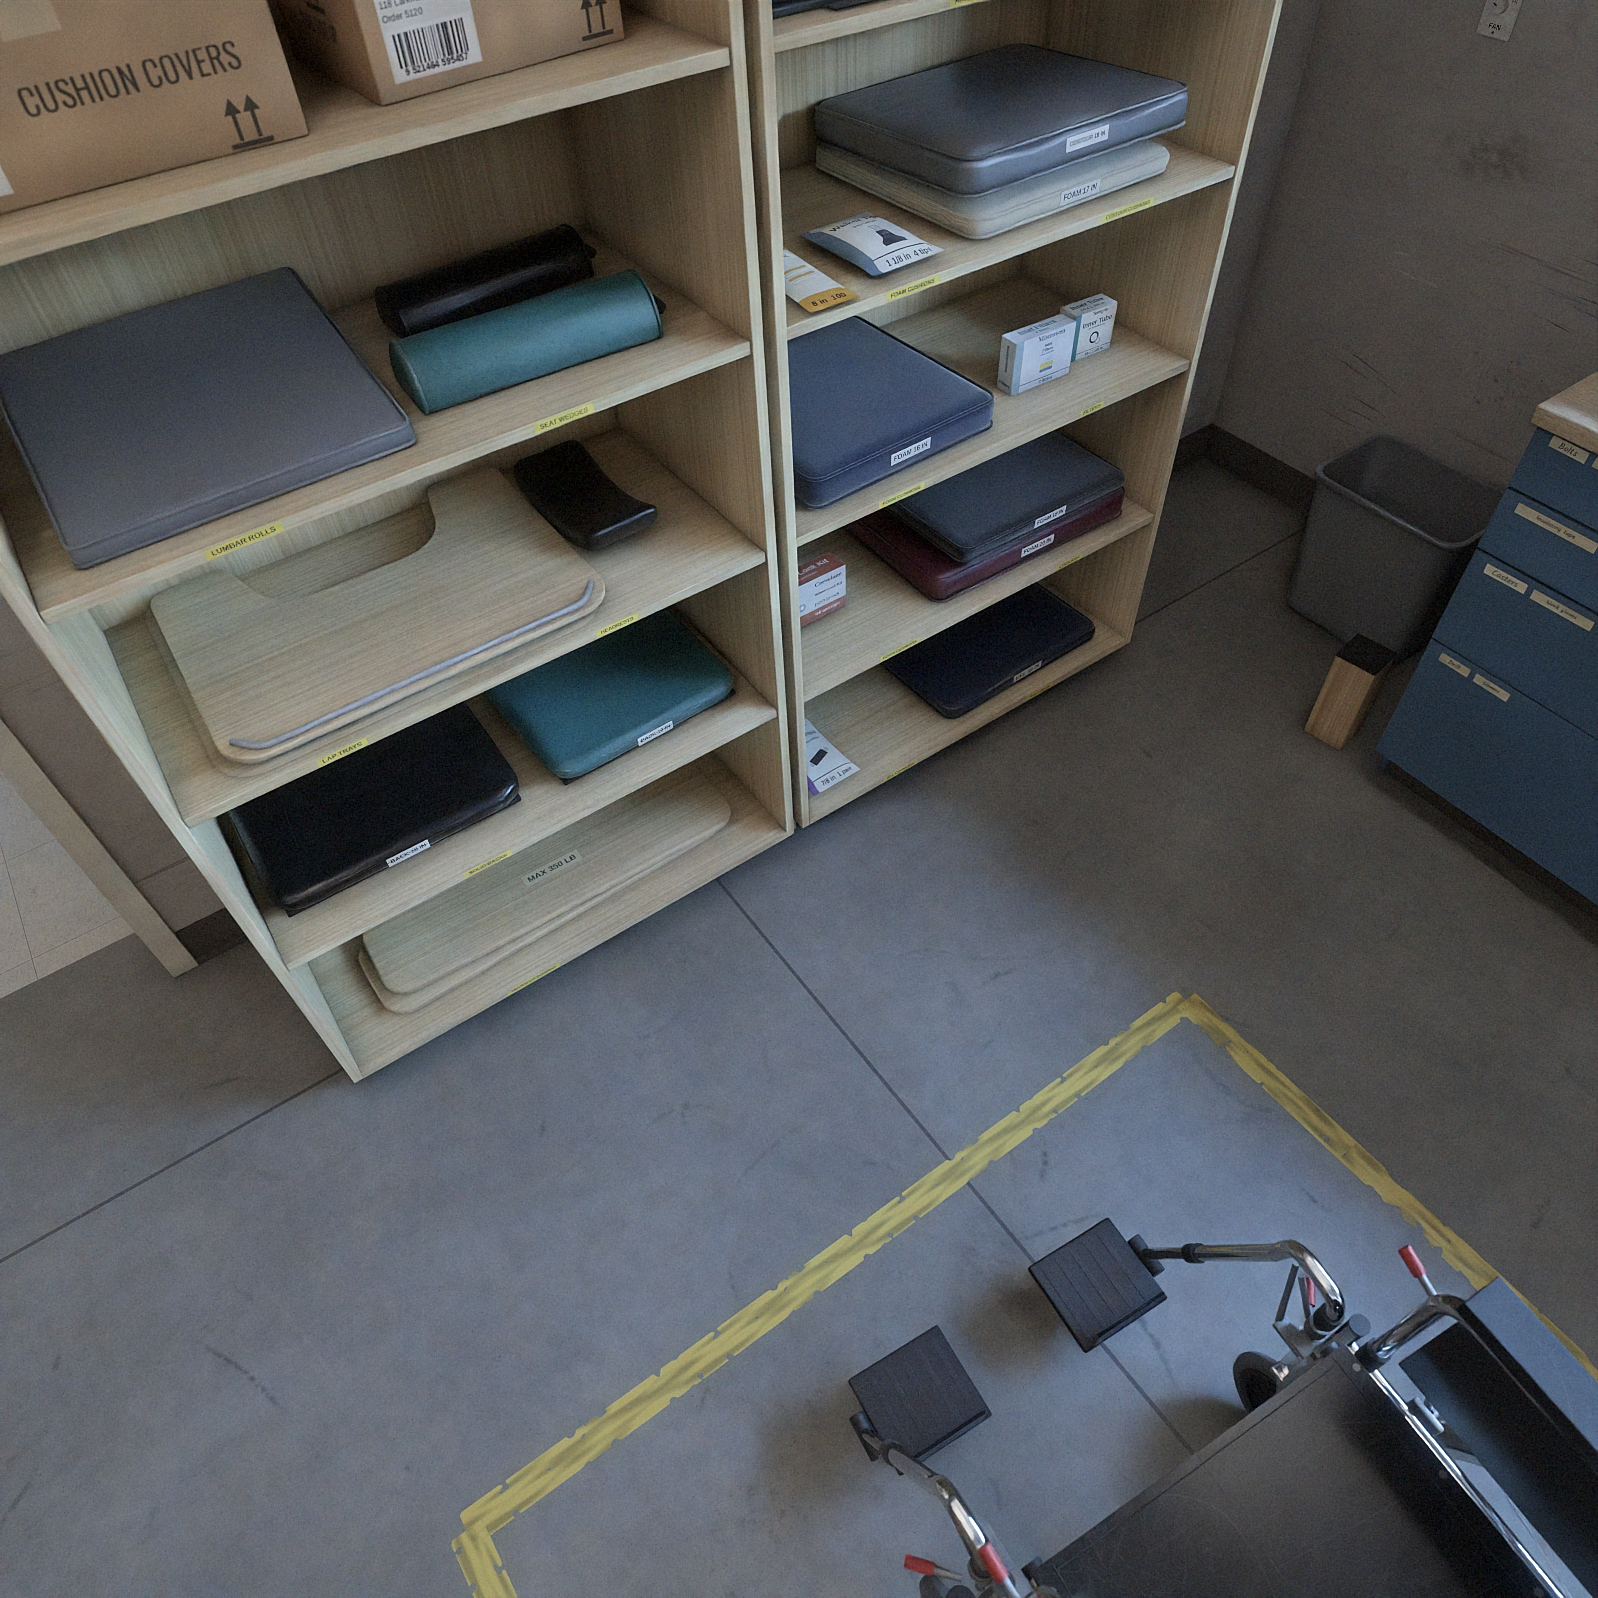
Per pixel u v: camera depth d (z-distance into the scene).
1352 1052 1.987
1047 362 2.016
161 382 1.348
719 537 1.773
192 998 2.146
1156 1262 1.662
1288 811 2.352
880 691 2.518
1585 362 2.274
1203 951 2.136
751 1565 1.519
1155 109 1.693
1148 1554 1.097
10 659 1.637
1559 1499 1.034
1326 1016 2.036
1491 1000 2.043
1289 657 2.658
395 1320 1.747
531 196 1.659
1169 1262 1.764
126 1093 2.018
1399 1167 1.848
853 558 2.281
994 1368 1.673
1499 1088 1.931
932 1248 1.792
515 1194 1.874
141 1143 1.954
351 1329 1.740
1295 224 2.662
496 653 1.577
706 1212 1.844
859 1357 1.690
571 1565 1.526
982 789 2.422
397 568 1.707
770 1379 1.674
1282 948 2.134
